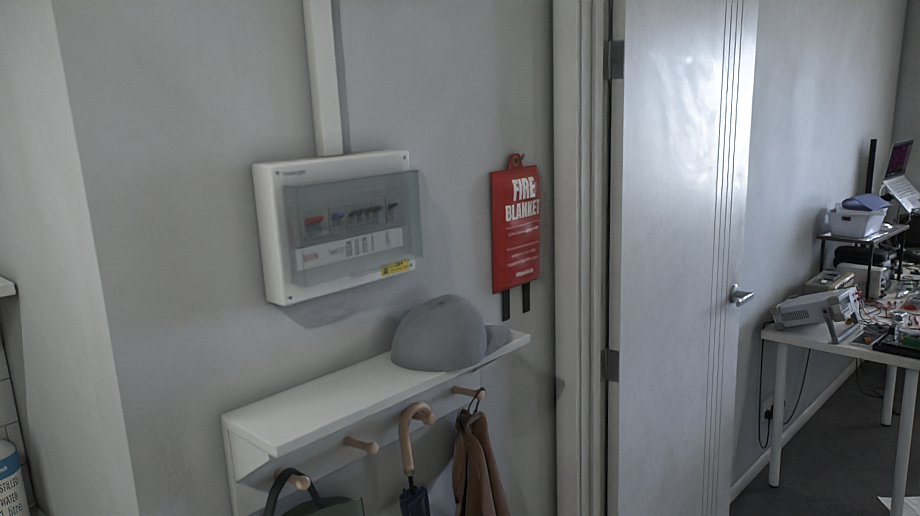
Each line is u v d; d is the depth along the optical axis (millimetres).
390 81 1307
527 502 1839
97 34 930
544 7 1615
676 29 1828
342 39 1215
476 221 1539
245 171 1113
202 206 1068
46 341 1230
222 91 1067
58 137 973
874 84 3763
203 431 1120
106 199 965
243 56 1085
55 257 1096
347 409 1136
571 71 1615
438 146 1422
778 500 2966
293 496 1270
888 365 3497
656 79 1787
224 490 1163
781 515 2863
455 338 1279
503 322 1660
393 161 1262
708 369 2296
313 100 1180
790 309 2841
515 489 1790
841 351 2701
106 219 969
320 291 1180
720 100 2085
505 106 1560
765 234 2875
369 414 1150
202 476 1130
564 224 1716
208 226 1079
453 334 1280
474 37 1457
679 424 2182
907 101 4110
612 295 1820
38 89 989
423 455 1514
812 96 3065
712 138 2080
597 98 1655
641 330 1912
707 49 1976
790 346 3317
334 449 1302
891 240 3616
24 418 1465
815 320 2779
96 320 1020
